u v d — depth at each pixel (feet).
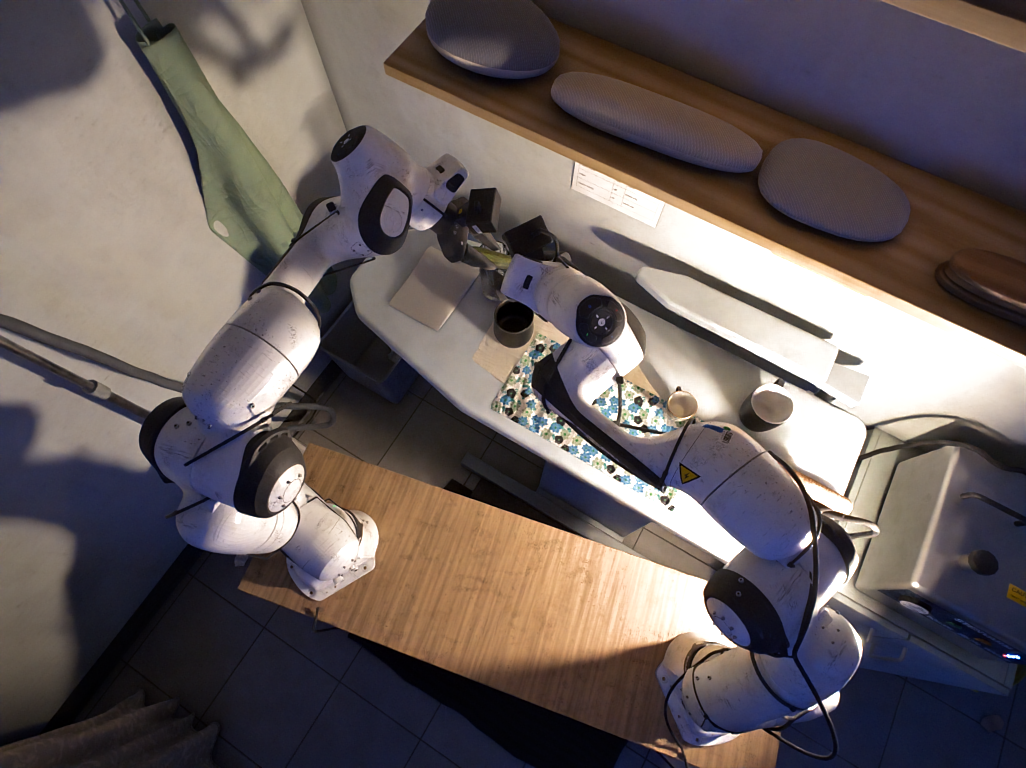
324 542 3.136
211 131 3.627
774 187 2.575
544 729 5.892
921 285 2.485
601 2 2.880
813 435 4.008
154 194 3.796
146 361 4.450
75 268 3.566
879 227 2.501
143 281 4.059
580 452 3.956
